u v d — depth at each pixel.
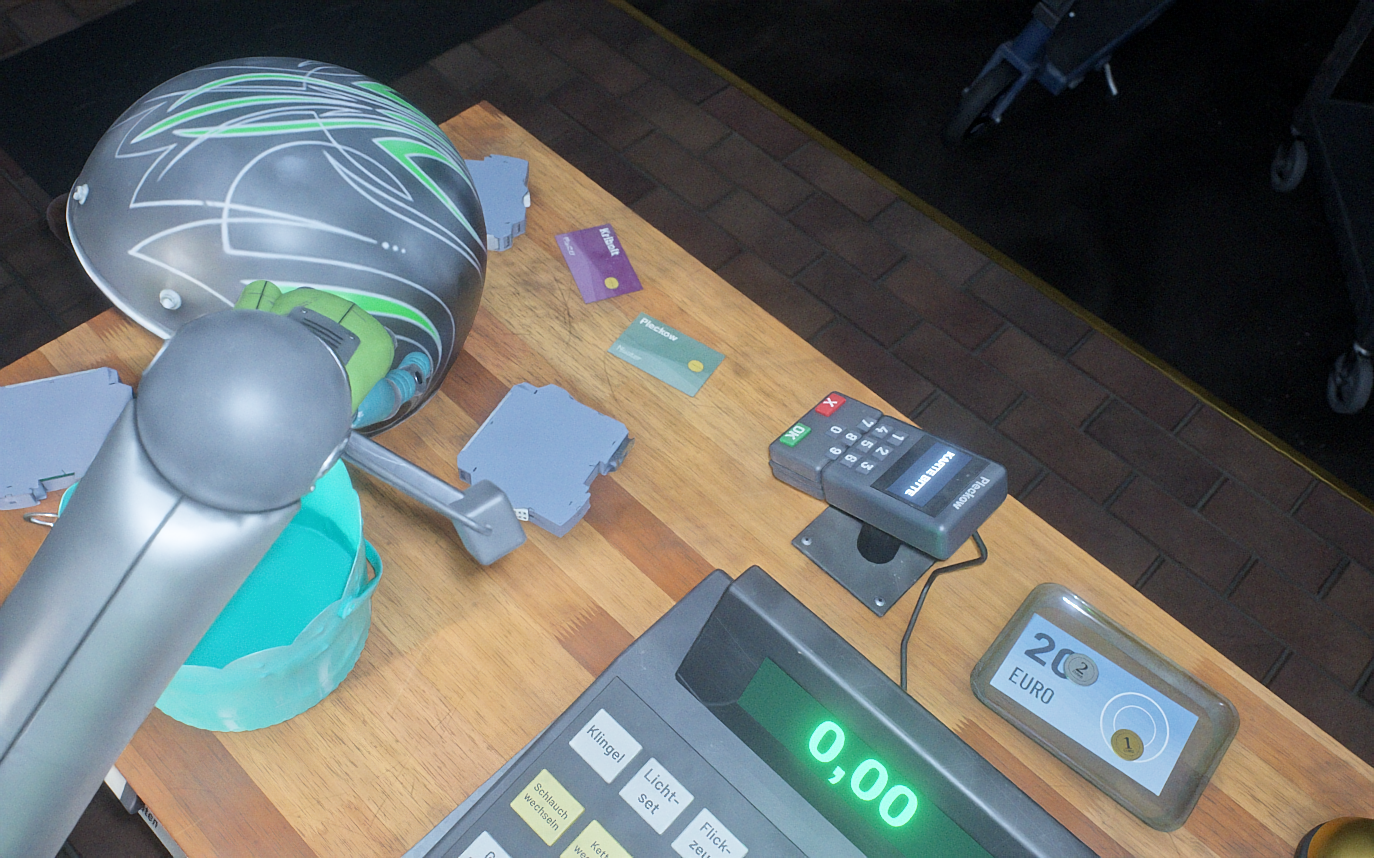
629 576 0.897
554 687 0.840
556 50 2.747
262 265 0.760
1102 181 2.643
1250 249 2.555
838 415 0.888
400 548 0.894
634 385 1.002
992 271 2.453
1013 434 2.212
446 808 0.785
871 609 0.894
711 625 0.739
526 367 1.003
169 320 0.777
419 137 0.834
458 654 0.848
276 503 0.430
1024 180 2.623
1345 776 0.851
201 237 0.751
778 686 0.719
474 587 0.880
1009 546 0.940
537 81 2.678
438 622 0.862
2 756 0.422
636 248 1.094
